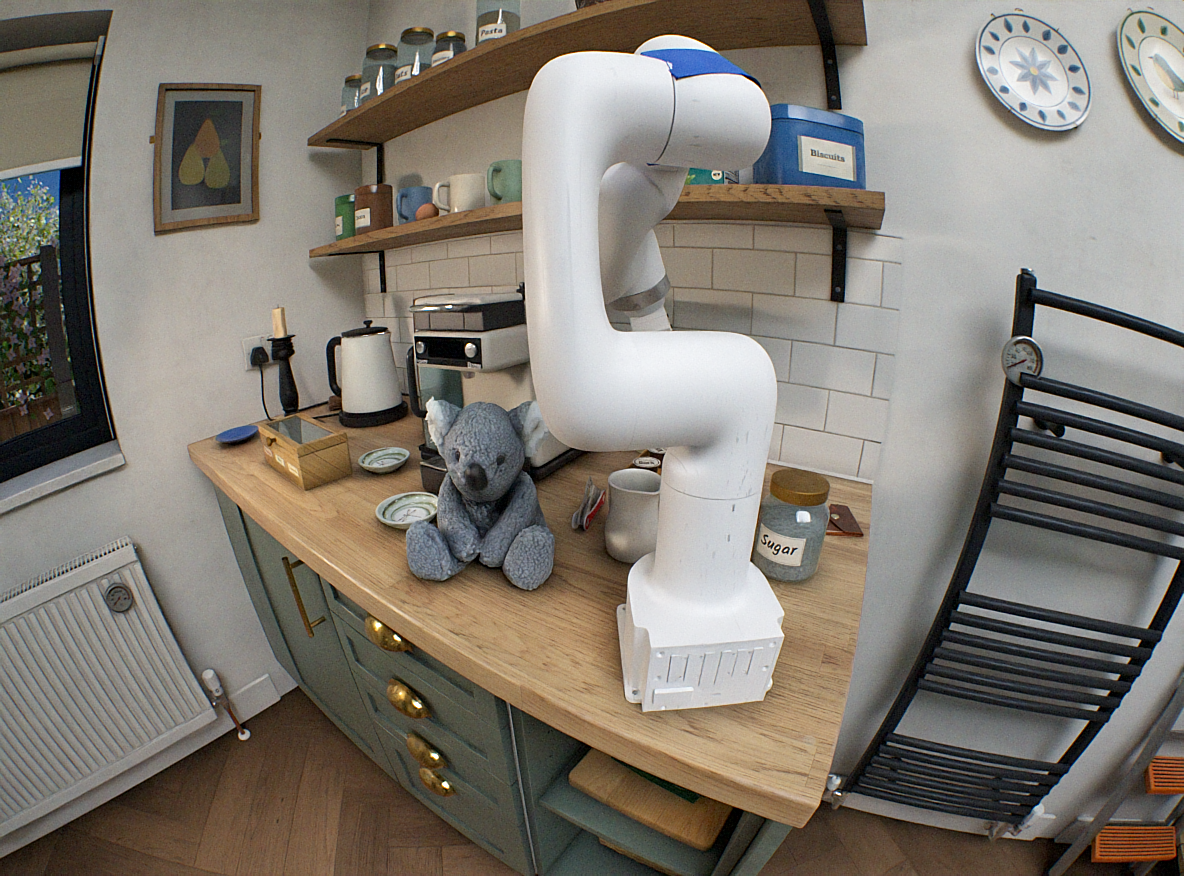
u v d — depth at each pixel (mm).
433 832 942
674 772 313
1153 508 391
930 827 757
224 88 808
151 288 846
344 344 1057
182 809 814
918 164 538
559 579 536
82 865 486
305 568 753
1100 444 457
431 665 590
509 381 742
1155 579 391
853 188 508
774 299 753
